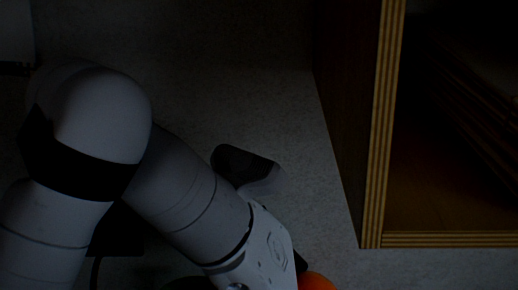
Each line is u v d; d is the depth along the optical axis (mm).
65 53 612
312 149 661
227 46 610
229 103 637
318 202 690
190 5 592
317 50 568
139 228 696
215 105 638
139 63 617
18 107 636
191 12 595
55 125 403
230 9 594
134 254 712
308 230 706
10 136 650
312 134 653
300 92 632
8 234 420
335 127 443
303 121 647
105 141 409
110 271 728
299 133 653
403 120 479
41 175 406
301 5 593
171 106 638
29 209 416
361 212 336
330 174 675
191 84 627
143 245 713
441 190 380
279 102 637
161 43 608
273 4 593
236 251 537
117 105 406
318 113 643
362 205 333
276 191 540
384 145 316
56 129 401
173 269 728
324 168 671
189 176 484
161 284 737
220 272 539
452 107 462
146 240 710
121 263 723
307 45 611
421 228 342
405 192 378
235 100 635
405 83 555
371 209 332
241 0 591
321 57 534
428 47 513
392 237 340
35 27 600
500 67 424
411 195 375
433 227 343
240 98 635
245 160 558
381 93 303
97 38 605
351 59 369
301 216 698
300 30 604
